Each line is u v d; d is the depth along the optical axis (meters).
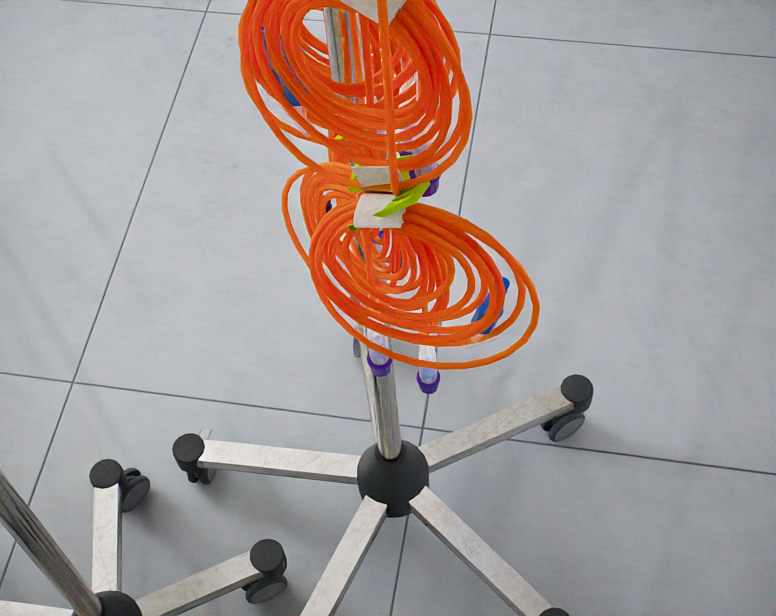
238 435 1.427
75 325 1.531
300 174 0.715
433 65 0.525
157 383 1.475
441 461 1.281
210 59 1.785
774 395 1.414
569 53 1.747
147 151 1.690
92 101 1.751
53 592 1.331
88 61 1.798
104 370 1.490
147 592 1.324
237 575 1.230
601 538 1.328
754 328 1.467
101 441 1.434
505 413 1.313
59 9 1.866
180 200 1.636
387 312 0.653
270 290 1.543
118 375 1.485
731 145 1.631
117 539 1.258
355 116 0.575
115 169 1.674
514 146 1.654
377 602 1.302
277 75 0.627
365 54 0.582
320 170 0.615
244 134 1.697
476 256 0.600
